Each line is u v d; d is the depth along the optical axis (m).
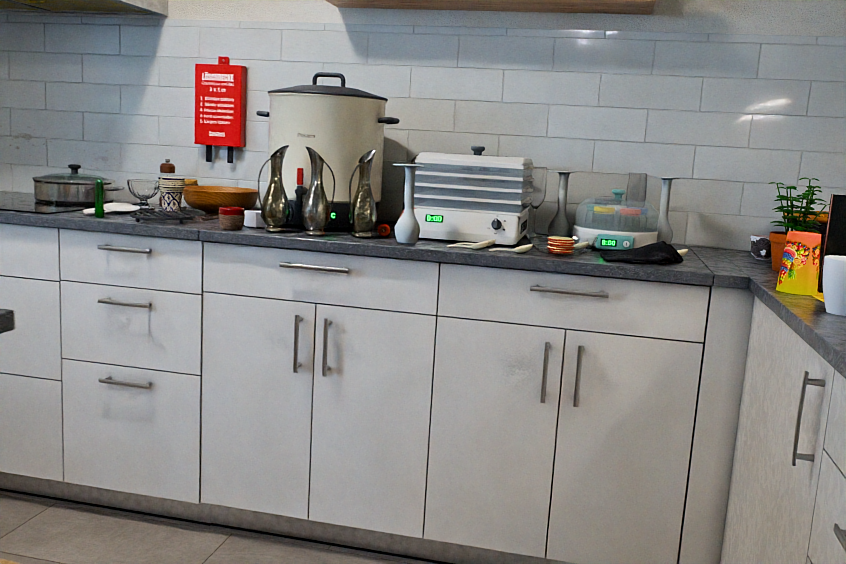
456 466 2.156
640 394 2.018
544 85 2.524
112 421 2.367
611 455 2.058
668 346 1.985
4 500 2.516
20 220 2.309
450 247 2.121
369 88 2.648
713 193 2.462
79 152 2.918
